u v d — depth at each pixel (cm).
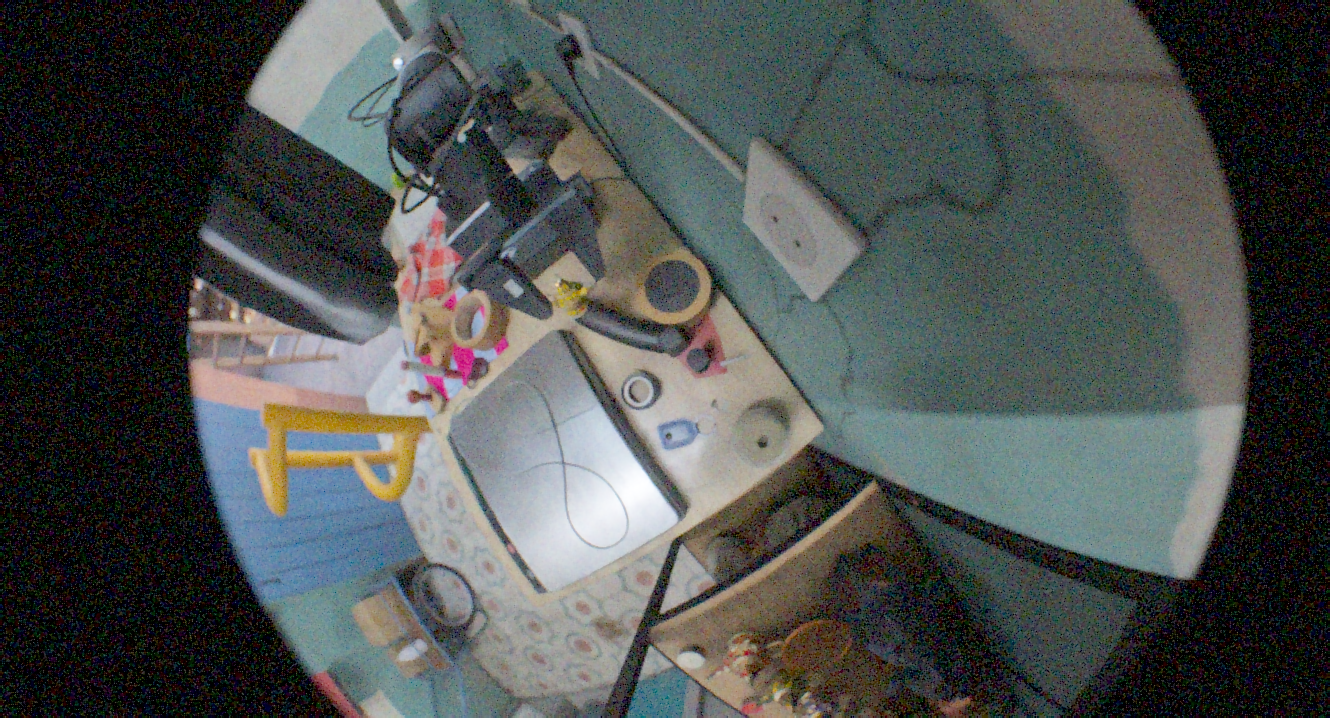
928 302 12.3
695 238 42.2
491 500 35.2
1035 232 5.8
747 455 35.2
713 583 108.1
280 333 58.7
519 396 38.4
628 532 34.8
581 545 34.3
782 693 24.2
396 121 10.8
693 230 40.3
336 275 7.5
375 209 12.5
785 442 35.6
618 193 50.8
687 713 60.5
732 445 37.8
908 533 33.5
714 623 31.5
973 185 7.0
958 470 16.8
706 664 29.7
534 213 22.4
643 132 30.4
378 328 11.5
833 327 22.9
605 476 36.3
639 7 13.0
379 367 127.4
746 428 36.0
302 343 132.6
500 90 42.9
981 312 9.6
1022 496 11.0
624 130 36.0
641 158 38.4
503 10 41.8
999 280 8.1
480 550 108.0
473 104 13.8
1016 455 10.7
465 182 16.8
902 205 10.3
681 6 10.8
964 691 11.6
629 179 51.4
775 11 7.8
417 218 51.8
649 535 34.8
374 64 24.8
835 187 13.1
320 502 52.0
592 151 53.2
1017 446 10.5
